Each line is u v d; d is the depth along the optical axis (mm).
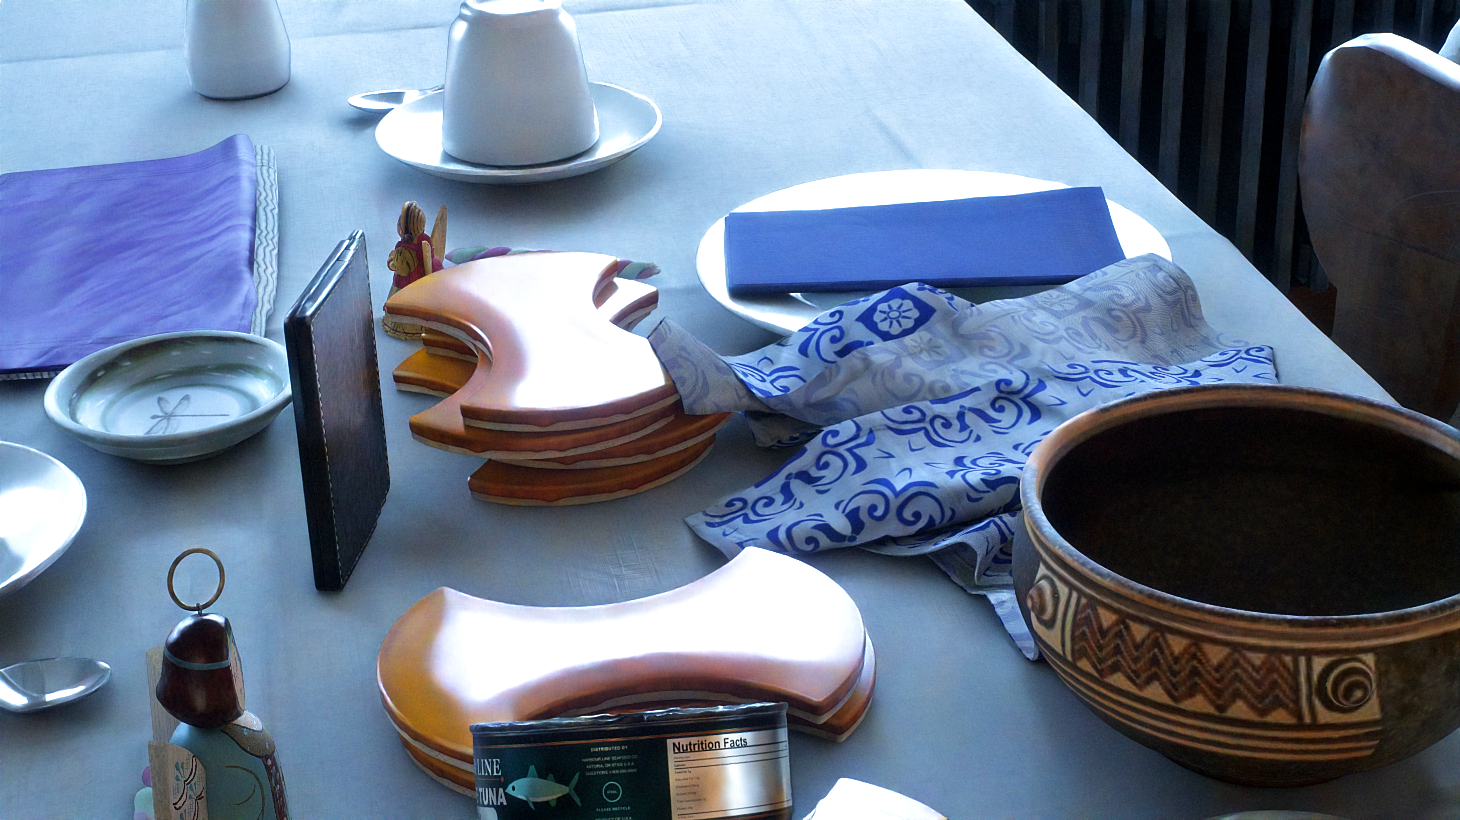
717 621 723
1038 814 662
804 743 697
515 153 1118
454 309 901
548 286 915
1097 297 930
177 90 1281
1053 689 720
